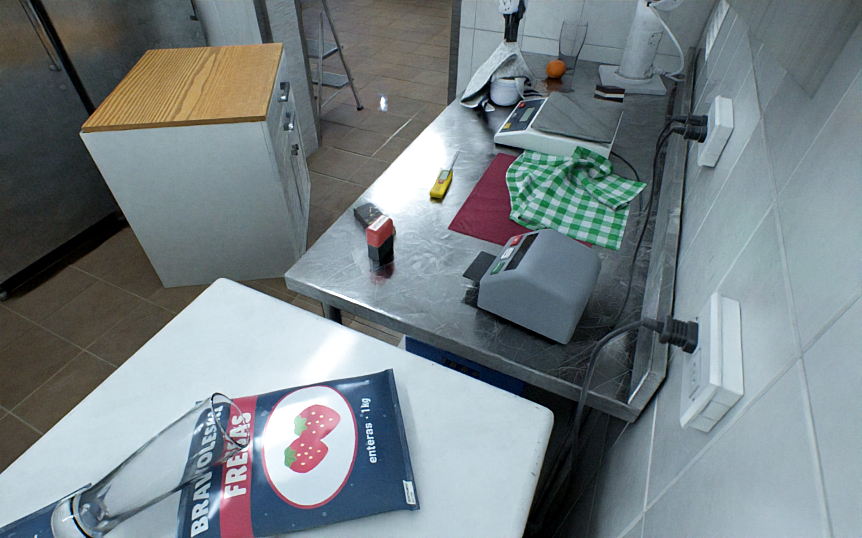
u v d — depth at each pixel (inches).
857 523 8.47
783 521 10.64
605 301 31.90
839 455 9.50
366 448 22.71
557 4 64.51
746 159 22.59
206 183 68.07
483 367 47.69
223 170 66.96
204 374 28.32
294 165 83.66
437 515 22.34
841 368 10.33
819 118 15.86
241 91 67.98
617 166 44.76
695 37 59.86
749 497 12.40
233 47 82.25
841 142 13.70
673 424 20.52
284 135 76.17
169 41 88.42
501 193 41.50
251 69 74.37
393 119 128.78
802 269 13.54
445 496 22.97
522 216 37.93
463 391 27.29
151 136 62.16
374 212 38.27
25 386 67.01
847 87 14.55
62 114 75.34
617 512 24.93
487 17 69.73
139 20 82.09
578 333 29.88
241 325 31.13
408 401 26.84
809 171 15.20
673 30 60.45
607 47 65.13
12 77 67.82
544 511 42.11
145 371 28.51
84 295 80.27
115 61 80.44
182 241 74.80
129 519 22.33
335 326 31.01
